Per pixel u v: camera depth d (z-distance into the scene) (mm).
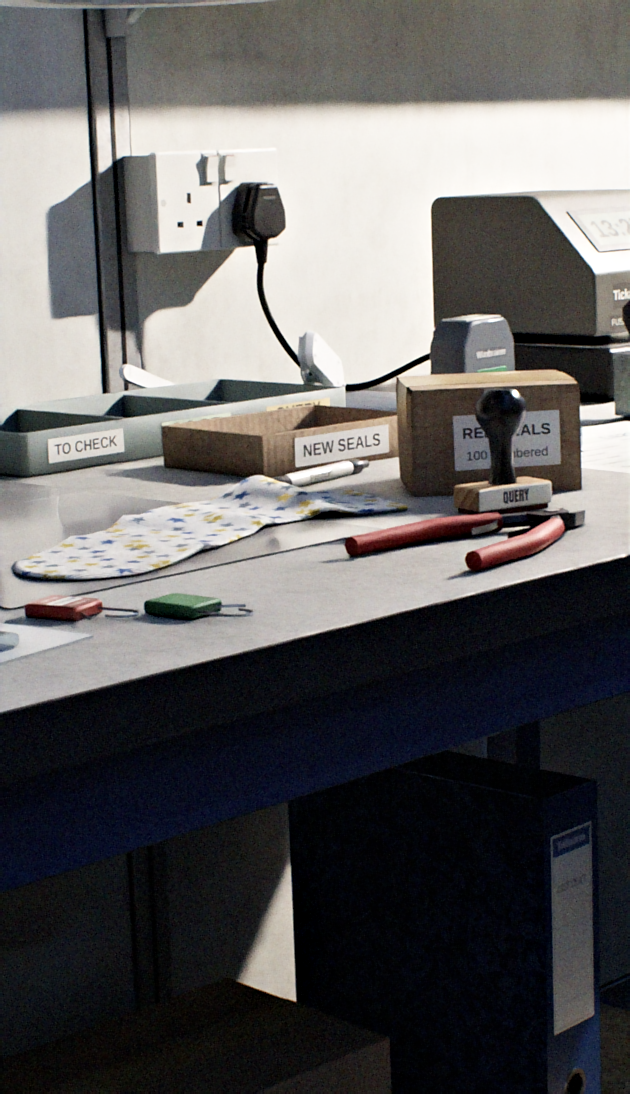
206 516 1353
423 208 2216
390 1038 1969
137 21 1934
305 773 1105
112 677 973
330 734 1115
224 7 2003
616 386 1787
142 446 1657
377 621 1079
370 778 1936
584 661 1257
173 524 1325
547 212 1917
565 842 1839
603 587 1205
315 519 1366
